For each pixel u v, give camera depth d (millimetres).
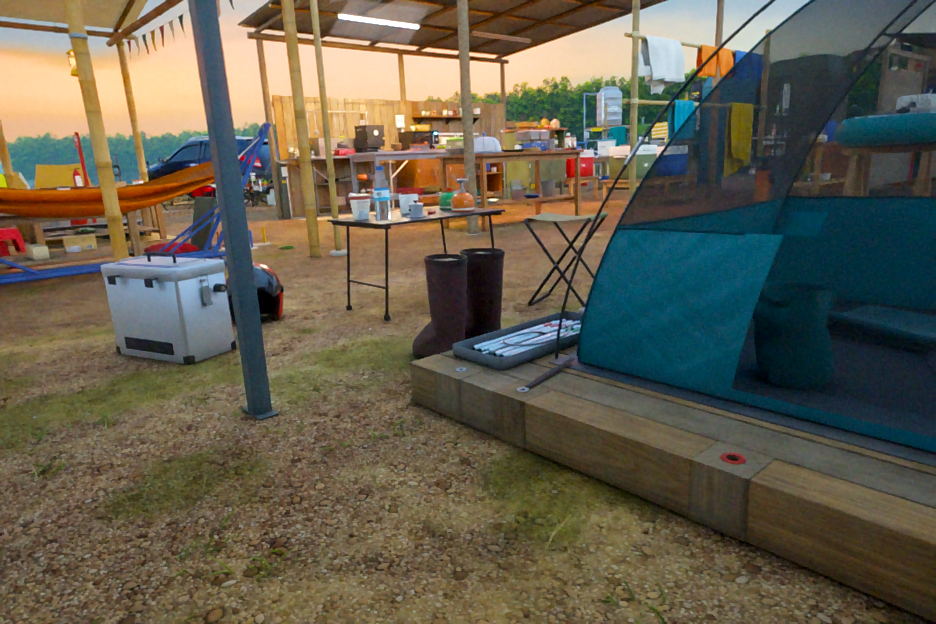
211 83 1542
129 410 1840
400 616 953
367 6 8096
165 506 1303
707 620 918
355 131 9247
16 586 1076
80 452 1583
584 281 3430
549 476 1346
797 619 914
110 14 7182
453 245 5191
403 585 1021
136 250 4822
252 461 1483
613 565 1047
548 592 989
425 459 1450
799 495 1003
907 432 1139
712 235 1394
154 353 2333
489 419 1546
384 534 1164
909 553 899
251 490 1349
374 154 7131
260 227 7698
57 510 1312
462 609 961
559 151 6636
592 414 1349
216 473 1434
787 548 1032
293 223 8064
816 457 1122
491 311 2104
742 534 1088
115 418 1758
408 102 10041
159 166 15988
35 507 1330
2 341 2726
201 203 5415
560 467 1383
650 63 4582
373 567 1071
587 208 8242
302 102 4624
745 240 1343
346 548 1127
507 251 4702
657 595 972
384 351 2309
